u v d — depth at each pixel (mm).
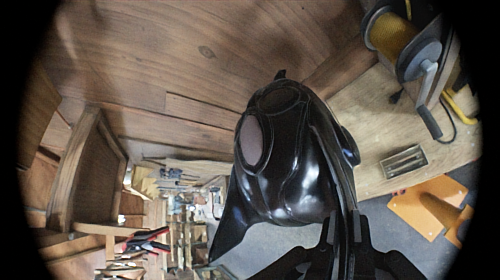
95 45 212
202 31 294
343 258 69
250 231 2286
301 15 271
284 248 1567
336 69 438
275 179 168
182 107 542
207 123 691
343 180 117
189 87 465
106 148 625
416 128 261
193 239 4214
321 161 144
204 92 501
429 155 218
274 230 1803
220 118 653
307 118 171
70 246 761
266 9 259
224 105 586
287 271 68
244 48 360
